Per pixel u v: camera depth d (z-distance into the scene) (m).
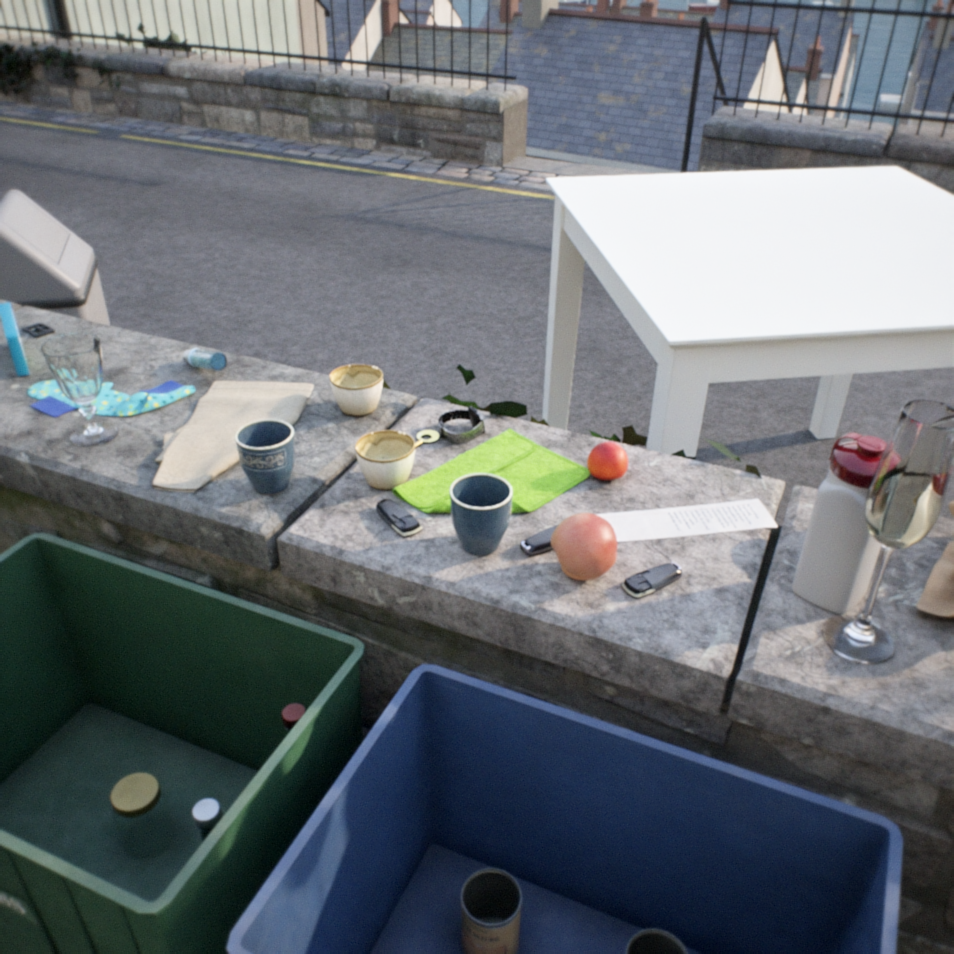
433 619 1.146
